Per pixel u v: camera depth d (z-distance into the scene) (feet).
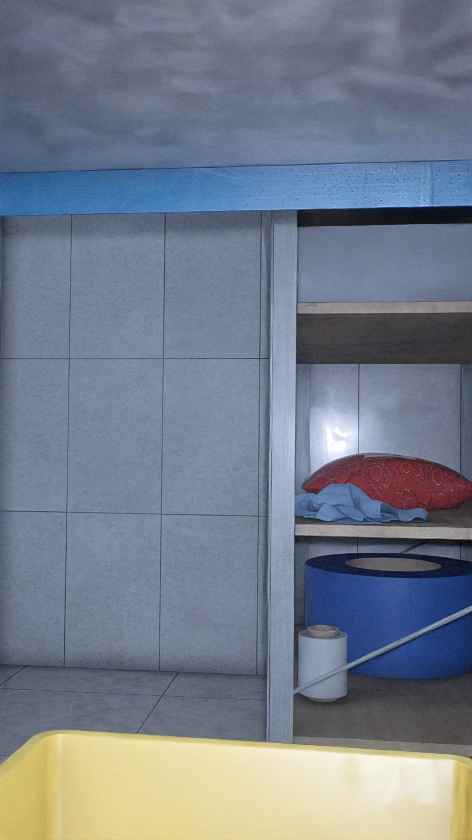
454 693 4.861
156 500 6.982
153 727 5.565
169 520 6.964
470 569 5.564
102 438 7.050
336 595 5.360
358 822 1.849
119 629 6.986
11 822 1.744
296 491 6.739
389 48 1.697
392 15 1.568
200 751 1.911
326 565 5.673
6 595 7.107
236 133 2.167
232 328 6.950
